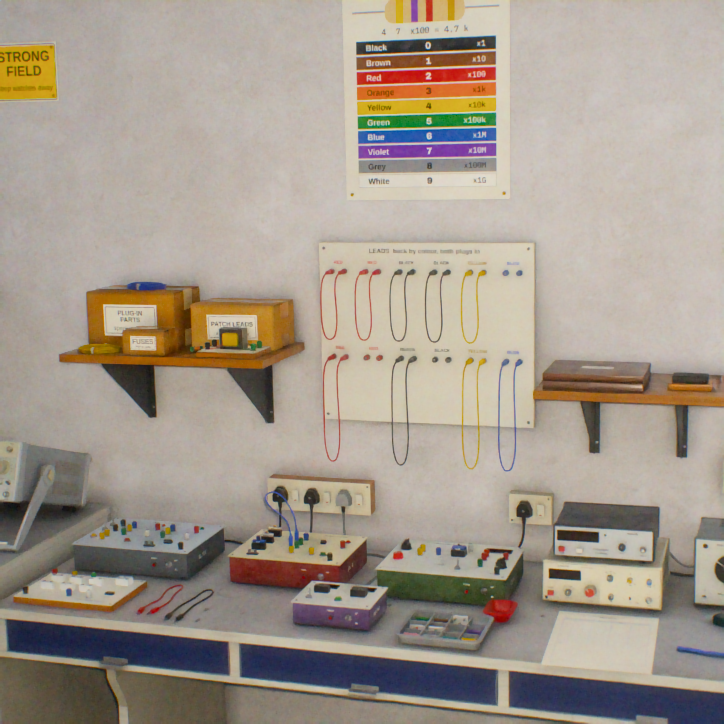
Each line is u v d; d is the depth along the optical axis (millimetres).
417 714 3291
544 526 3106
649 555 2744
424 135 3033
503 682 2566
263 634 2691
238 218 3212
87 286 3372
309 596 2736
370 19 3026
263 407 3230
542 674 2540
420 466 3176
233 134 3179
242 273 3234
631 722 2500
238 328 3024
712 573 2753
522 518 3069
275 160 3157
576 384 2777
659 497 3010
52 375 3449
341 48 3060
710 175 2855
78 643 2857
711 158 2849
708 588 2761
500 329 3039
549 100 2934
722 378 2880
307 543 3065
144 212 3287
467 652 2570
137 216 3295
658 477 3003
